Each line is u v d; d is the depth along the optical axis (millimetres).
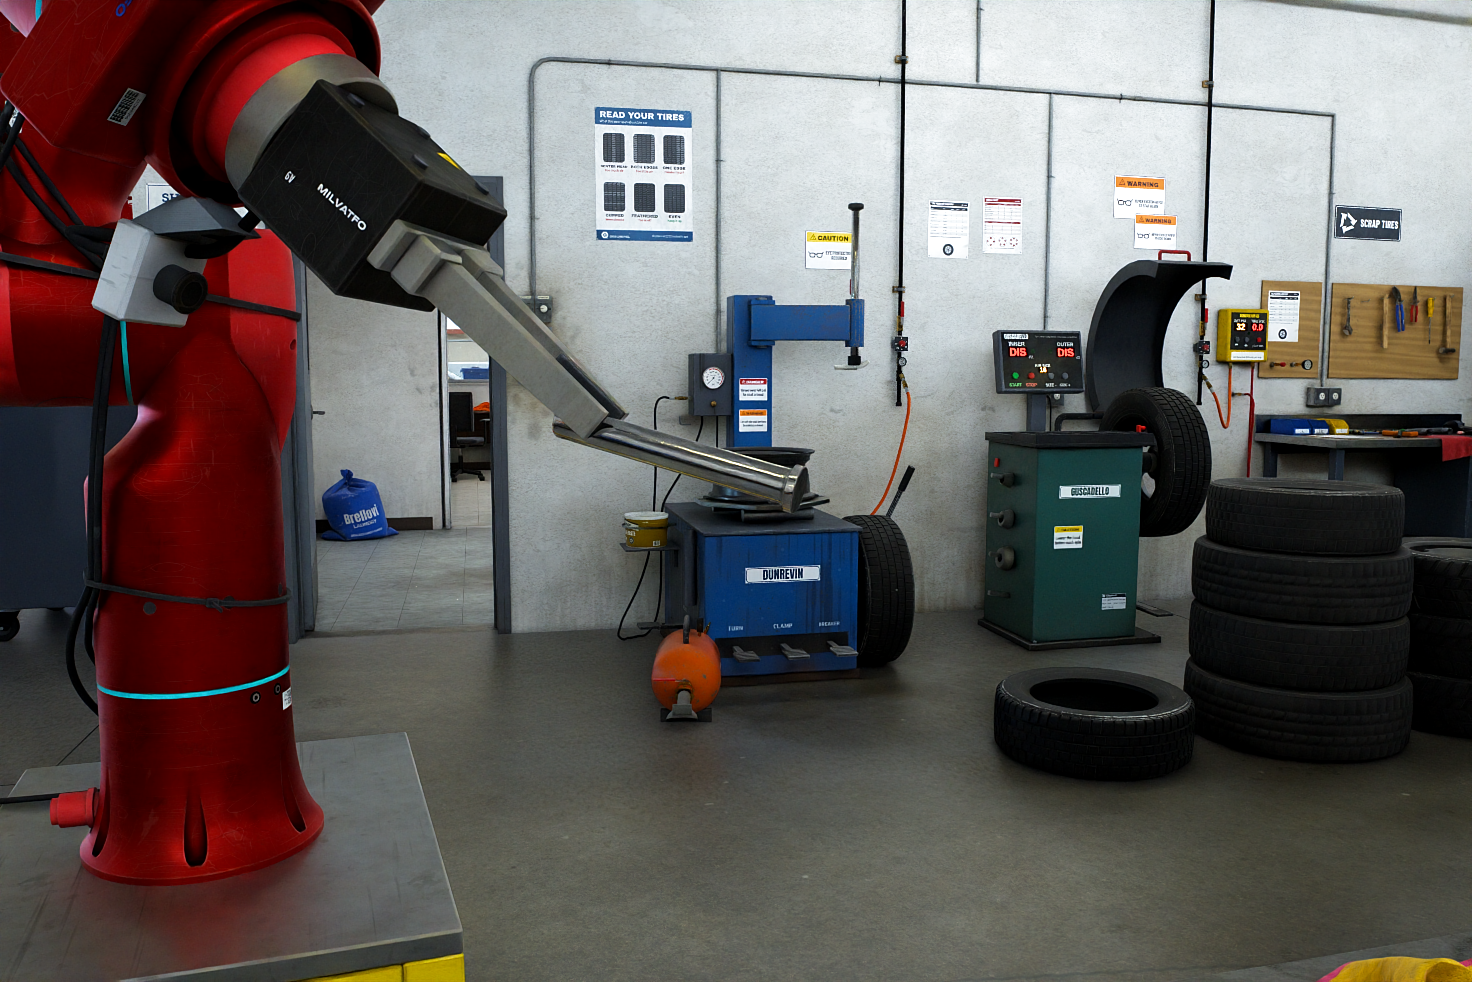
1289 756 3561
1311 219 6051
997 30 5529
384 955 649
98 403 686
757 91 5292
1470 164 6256
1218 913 2558
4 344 663
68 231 447
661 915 2562
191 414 710
